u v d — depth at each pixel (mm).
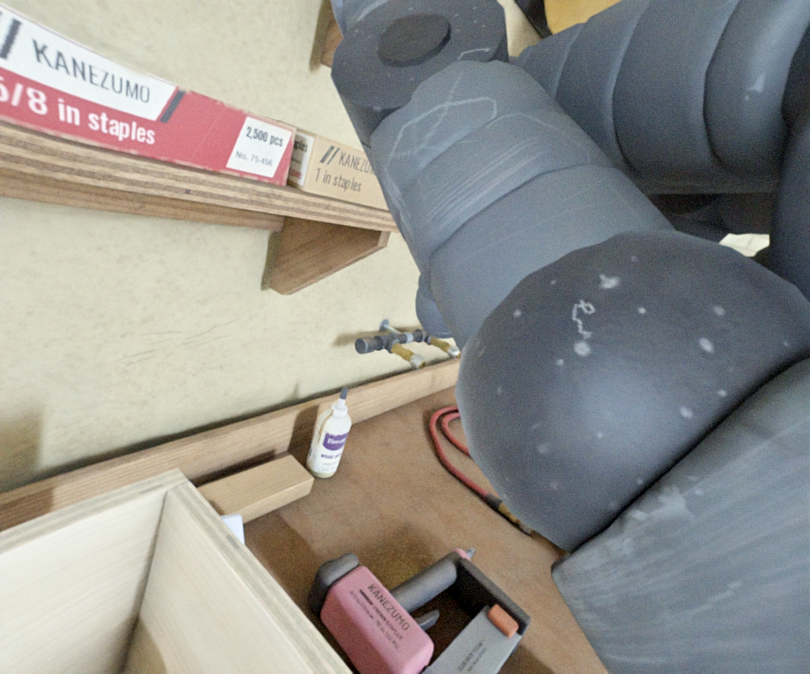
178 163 312
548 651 612
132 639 388
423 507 791
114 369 551
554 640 631
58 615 325
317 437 759
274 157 371
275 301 700
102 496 322
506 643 557
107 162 261
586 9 792
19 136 233
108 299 510
